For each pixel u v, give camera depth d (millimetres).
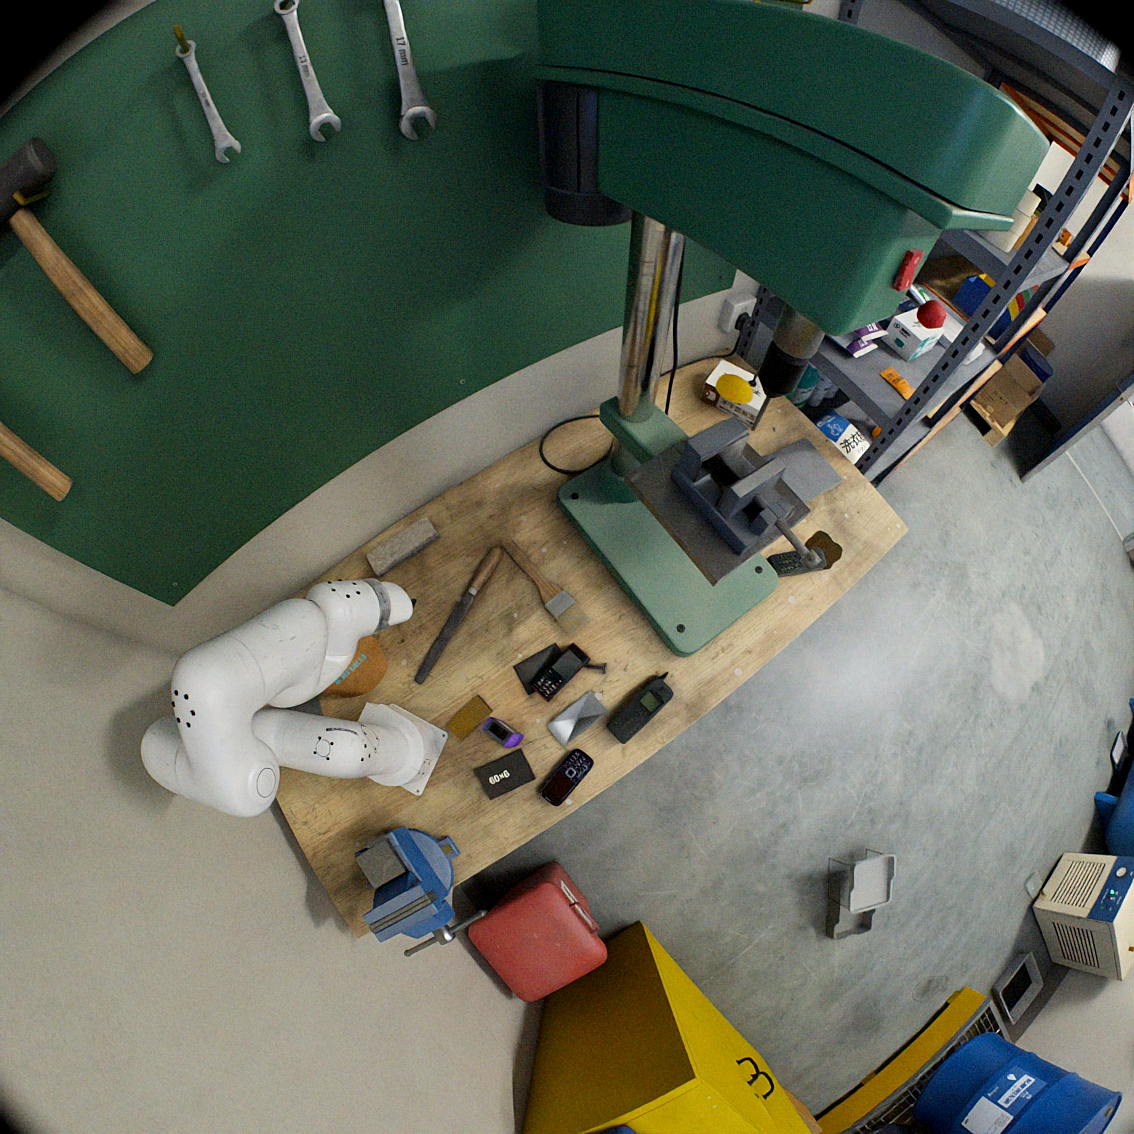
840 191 166
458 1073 578
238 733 294
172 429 375
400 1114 385
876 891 1251
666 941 1367
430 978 789
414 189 337
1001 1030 870
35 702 297
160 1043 188
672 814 1518
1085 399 1744
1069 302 1424
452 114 271
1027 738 1544
